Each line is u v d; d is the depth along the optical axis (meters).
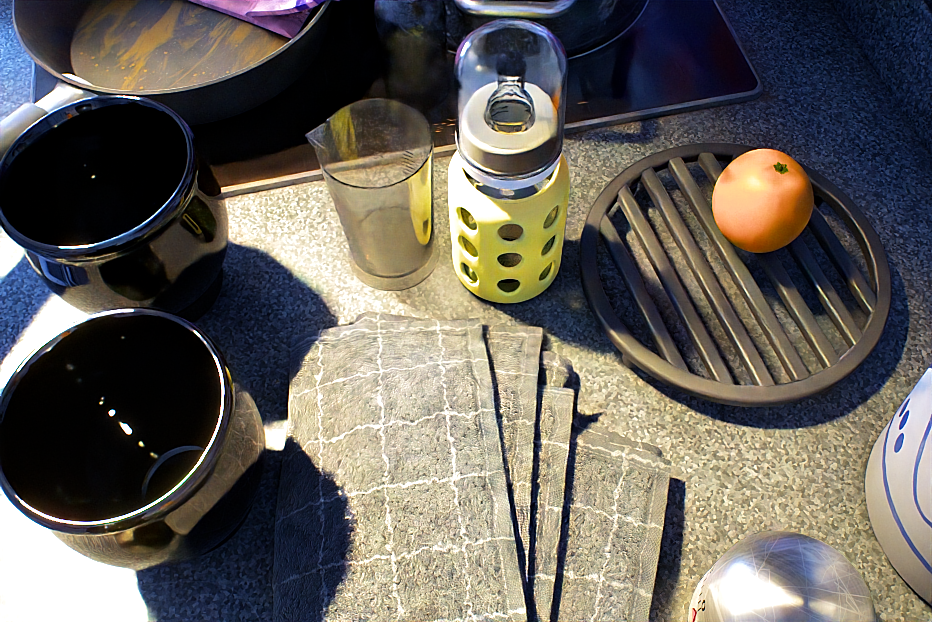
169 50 0.532
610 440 0.394
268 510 0.391
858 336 0.410
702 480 0.394
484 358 0.400
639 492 0.375
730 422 0.408
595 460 0.382
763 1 0.557
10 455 0.306
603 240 0.446
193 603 0.371
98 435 0.373
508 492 0.364
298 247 0.465
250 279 0.455
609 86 0.514
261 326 0.441
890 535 0.359
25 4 0.505
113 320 0.331
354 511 0.357
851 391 0.415
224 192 0.481
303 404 0.396
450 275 0.454
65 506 0.346
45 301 0.451
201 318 0.444
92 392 0.363
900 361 0.422
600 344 0.431
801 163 0.464
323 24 0.503
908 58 0.500
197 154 0.373
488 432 0.373
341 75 0.524
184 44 0.535
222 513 0.324
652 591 0.353
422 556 0.346
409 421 0.377
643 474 0.379
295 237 0.469
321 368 0.405
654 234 0.444
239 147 0.497
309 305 0.446
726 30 0.537
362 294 0.449
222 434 0.305
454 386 0.386
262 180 0.484
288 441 0.393
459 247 0.417
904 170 0.483
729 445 0.402
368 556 0.346
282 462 0.392
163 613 0.369
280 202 0.481
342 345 0.413
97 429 0.372
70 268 0.361
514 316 0.440
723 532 0.381
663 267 0.433
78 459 0.364
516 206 0.375
